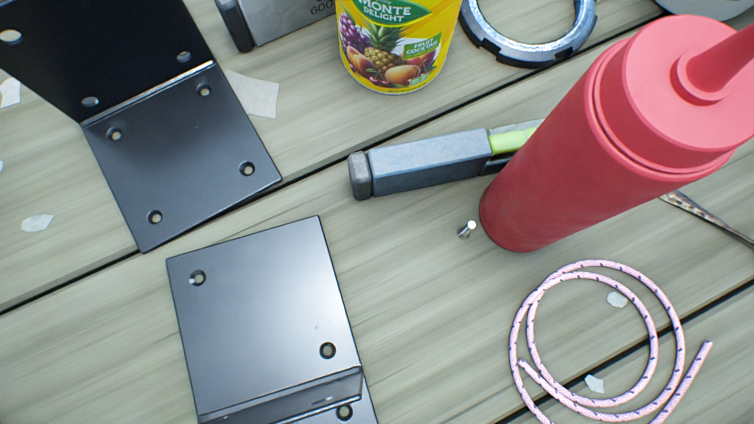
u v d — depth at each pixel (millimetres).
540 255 298
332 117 316
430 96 322
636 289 295
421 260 295
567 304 291
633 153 146
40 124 309
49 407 269
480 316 288
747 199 312
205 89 319
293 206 301
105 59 270
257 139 308
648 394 280
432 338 284
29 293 284
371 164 266
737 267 300
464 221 302
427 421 273
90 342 278
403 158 266
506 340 285
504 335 286
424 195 306
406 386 277
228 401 270
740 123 135
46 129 308
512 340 282
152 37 274
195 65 315
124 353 277
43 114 311
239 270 287
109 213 296
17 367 273
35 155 304
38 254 289
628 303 293
